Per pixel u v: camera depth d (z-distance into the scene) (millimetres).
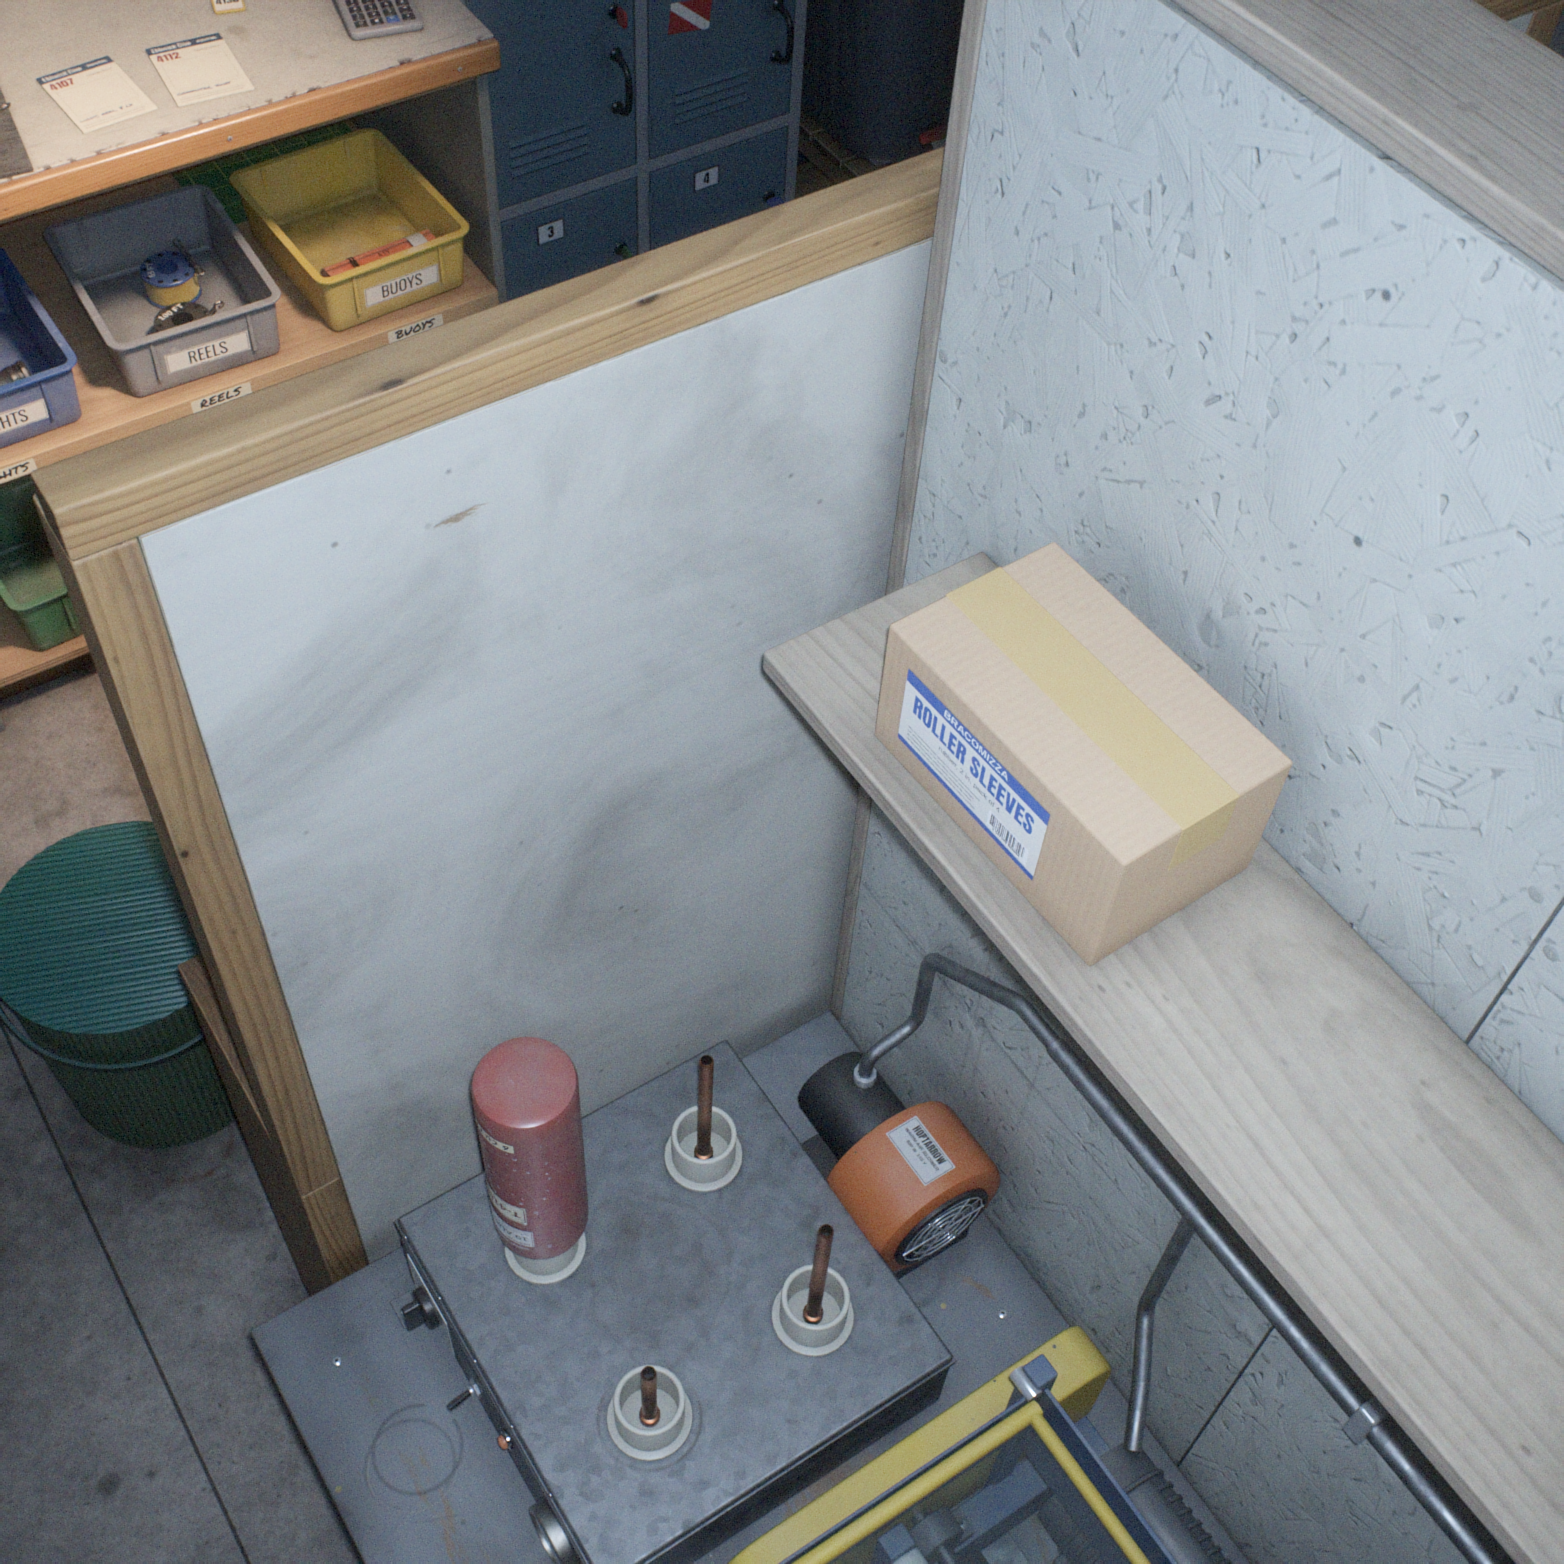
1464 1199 1000
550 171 2897
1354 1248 980
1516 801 947
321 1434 1644
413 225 2901
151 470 989
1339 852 1090
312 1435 1643
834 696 1200
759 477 1279
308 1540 2178
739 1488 1519
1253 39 884
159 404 2638
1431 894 1035
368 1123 1596
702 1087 1585
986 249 1139
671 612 1330
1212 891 1118
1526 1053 1023
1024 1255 1768
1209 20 903
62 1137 2479
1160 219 993
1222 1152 1011
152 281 2726
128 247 2786
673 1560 1537
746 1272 1633
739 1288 1624
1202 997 1071
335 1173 1624
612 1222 1657
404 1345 1697
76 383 2657
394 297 2761
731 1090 1743
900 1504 1331
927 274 1229
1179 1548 1432
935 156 1198
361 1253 1760
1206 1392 1552
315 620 1132
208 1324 2331
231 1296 2355
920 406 1282
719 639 1387
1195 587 1102
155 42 2451
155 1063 2271
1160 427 1067
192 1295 2354
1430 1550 1343
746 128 3063
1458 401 869
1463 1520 1261
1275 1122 1024
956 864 1122
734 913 1706
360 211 2927
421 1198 1751
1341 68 855
